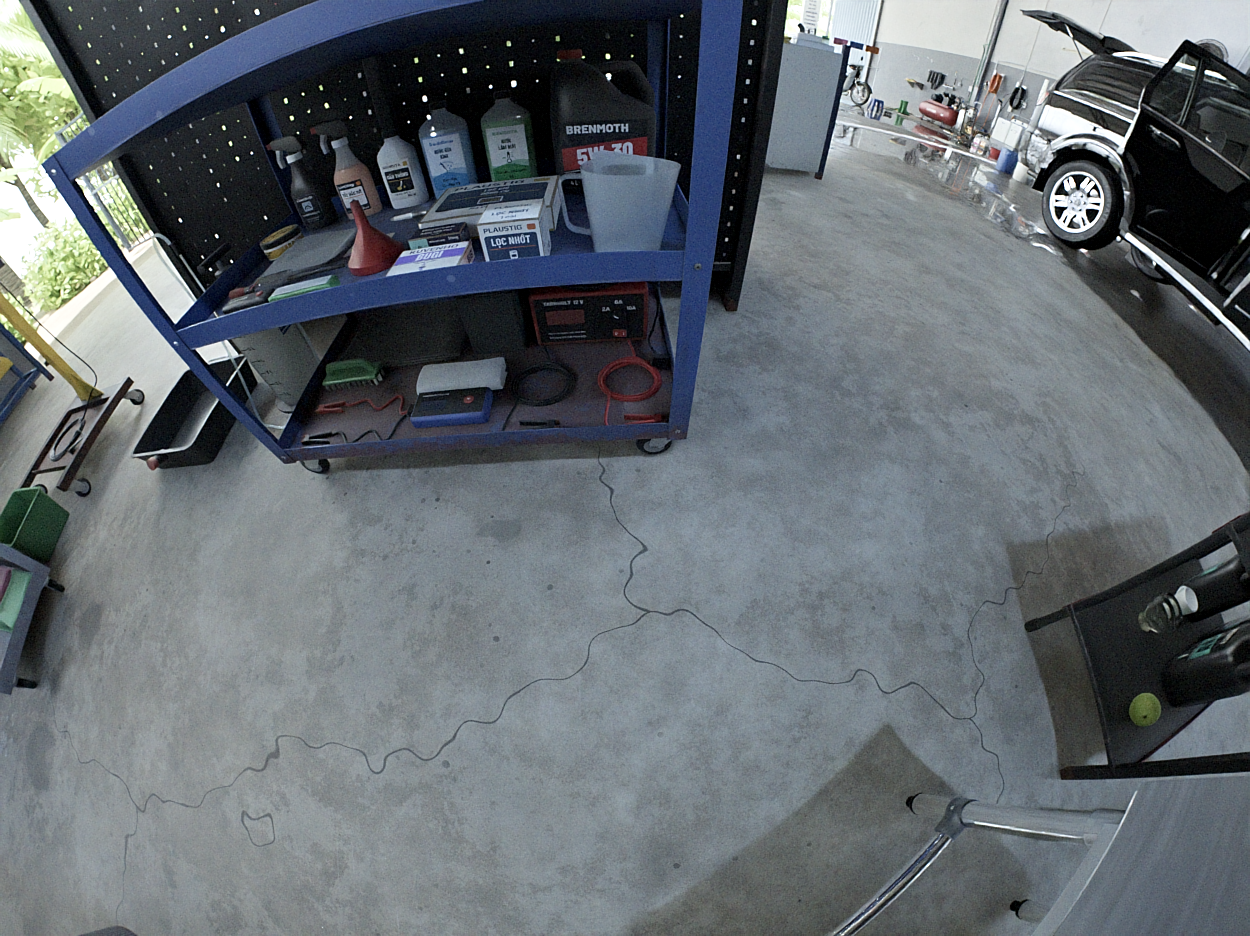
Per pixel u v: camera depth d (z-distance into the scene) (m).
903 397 1.055
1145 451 0.959
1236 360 1.598
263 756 0.546
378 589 0.760
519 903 0.449
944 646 0.678
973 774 0.529
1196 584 0.488
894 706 0.624
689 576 0.782
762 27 0.570
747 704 0.646
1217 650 0.337
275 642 0.681
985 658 0.654
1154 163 0.899
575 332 0.965
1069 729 0.537
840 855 0.481
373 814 0.517
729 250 1.099
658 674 0.680
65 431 0.922
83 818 0.337
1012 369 1.157
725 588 0.767
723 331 1.199
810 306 1.293
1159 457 0.944
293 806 0.500
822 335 1.201
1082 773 0.437
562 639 0.715
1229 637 0.337
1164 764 0.282
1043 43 3.095
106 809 0.374
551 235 0.623
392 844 0.489
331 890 0.417
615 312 0.913
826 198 1.980
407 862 0.473
